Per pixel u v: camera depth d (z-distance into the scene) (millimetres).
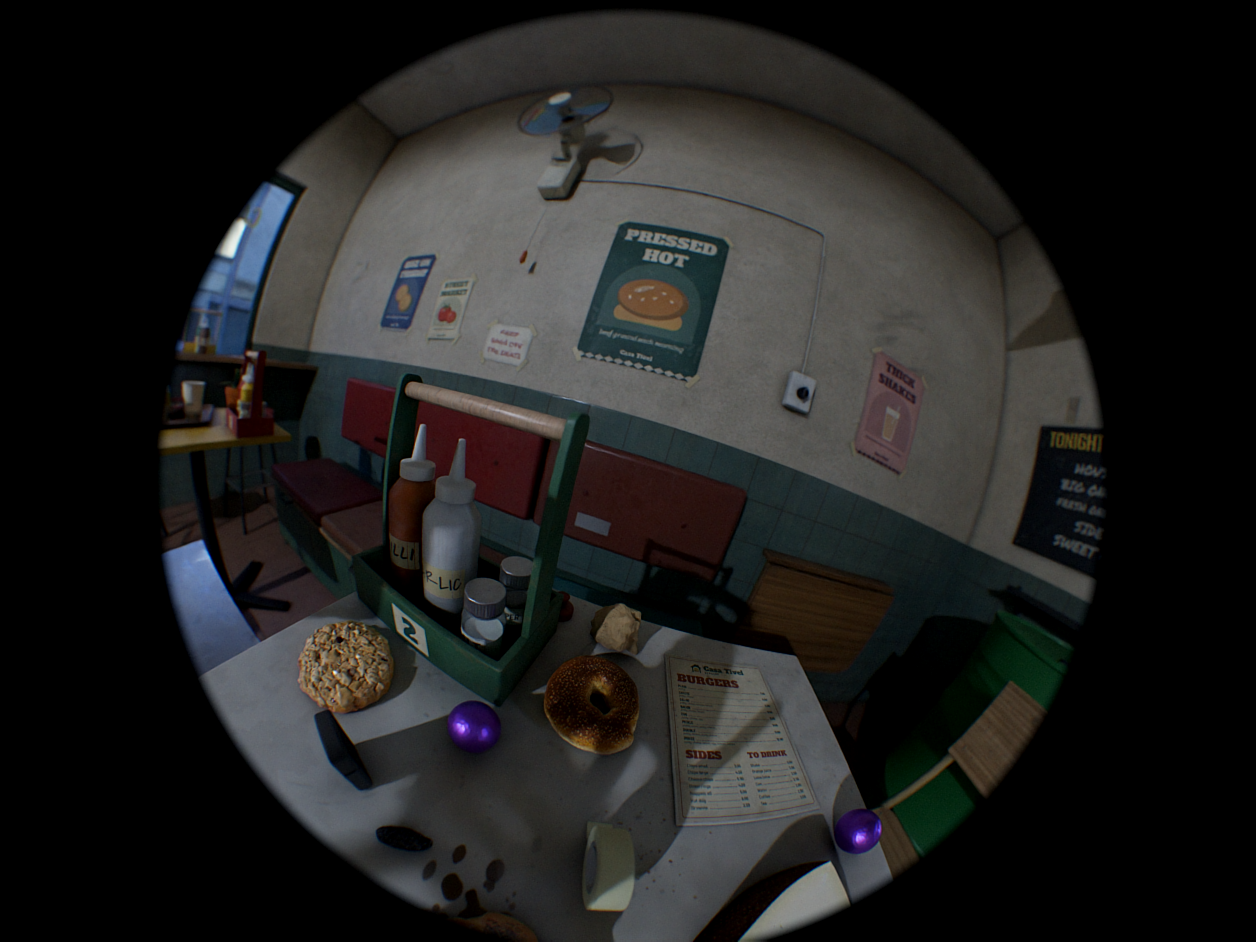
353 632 159
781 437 830
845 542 852
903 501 790
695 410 855
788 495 858
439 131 685
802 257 699
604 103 448
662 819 116
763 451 846
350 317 975
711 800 132
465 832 72
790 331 764
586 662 239
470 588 197
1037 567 348
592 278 817
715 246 739
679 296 792
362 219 856
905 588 838
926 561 805
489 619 194
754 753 181
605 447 864
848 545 852
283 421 1039
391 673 155
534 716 186
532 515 990
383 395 948
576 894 52
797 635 834
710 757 176
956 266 534
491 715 146
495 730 139
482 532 1036
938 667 662
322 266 870
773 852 81
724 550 867
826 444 810
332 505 680
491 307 877
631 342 840
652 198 726
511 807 102
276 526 805
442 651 183
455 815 80
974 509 723
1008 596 451
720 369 821
